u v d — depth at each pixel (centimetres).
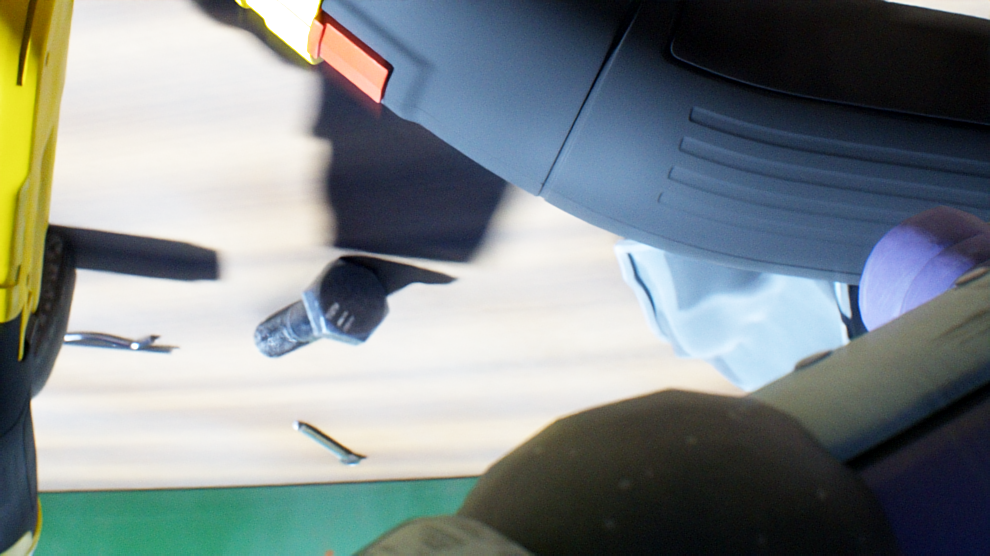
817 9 27.7
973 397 8.3
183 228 61.6
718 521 7.5
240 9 48.6
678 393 8.4
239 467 85.7
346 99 52.4
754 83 26.7
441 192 57.1
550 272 61.7
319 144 55.1
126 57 51.6
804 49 27.1
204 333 70.3
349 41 27.9
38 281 45.9
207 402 77.6
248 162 56.6
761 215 26.8
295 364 72.2
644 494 7.6
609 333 66.0
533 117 27.0
